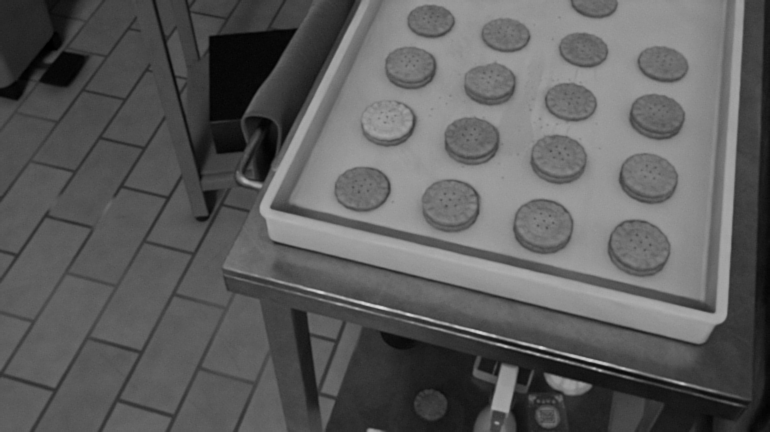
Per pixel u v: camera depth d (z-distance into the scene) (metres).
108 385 1.697
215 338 1.763
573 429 1.320
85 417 1.655
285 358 0.930
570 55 0.940
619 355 0.722
